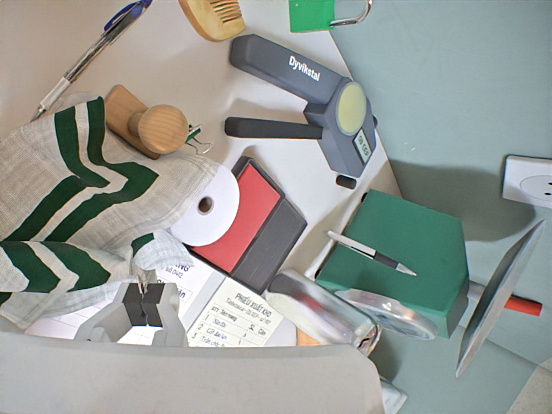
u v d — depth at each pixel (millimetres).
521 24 202
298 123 312
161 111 185
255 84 296
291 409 94
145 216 233
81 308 263
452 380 985
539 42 205
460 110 296
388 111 383
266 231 372
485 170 344
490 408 886
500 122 275
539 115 246
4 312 217
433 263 355
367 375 99
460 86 272
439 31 239
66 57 201
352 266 428
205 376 108
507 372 897
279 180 359
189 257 291
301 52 312
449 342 1046
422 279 356
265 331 445
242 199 320
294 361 109
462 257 333
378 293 387
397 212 416
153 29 226
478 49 231
